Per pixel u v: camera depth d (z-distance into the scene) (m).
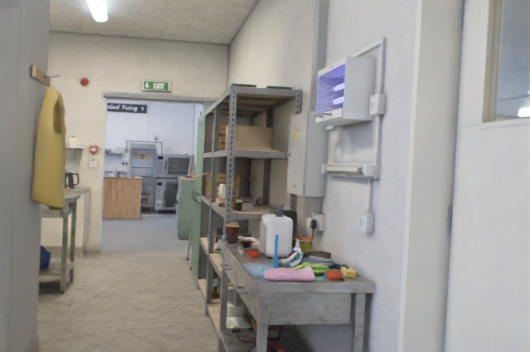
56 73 7.534
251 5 5.928
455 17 2.140
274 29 4.867
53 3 6.165
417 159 2.134
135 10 6.315
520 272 1.743
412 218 2.138
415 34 2.157
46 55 3.466
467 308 2.023
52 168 3.179
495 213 1.883
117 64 7.656
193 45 7.810
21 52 2.833
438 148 2.146
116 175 13.596
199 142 6.224
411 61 2.201
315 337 3.288
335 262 2.969
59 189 3.226
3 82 2.527
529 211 1.714
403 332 2.148
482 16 2.011
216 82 7.876
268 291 2.375
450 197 2.160
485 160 1.954
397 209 2.266
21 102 2.880
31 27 3.028
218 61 7.872
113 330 4.207
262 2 5.504
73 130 7.591
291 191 3.449
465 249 2.053
